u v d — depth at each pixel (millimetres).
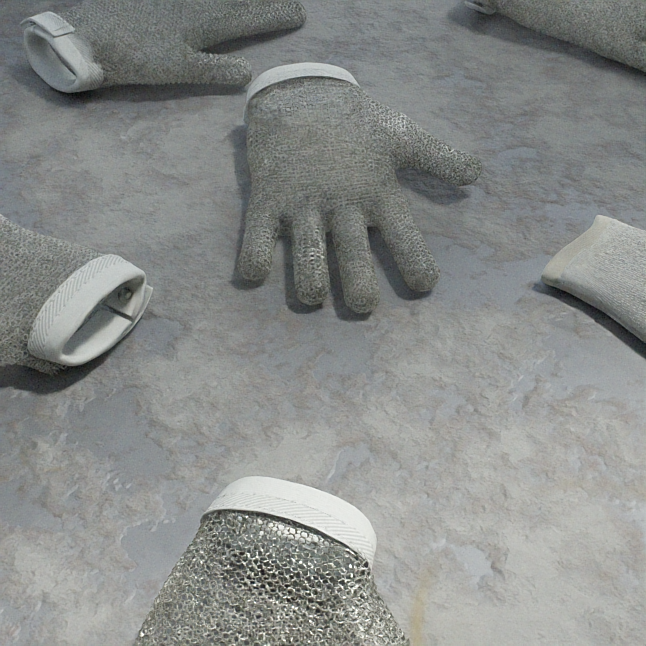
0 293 595
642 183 717
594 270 628
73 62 770
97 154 746
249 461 555
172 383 594
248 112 734
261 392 589
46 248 626
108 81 812
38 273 602
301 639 447
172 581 471
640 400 582
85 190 718
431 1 894
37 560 514
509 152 743
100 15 883
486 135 758
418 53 836
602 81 806
